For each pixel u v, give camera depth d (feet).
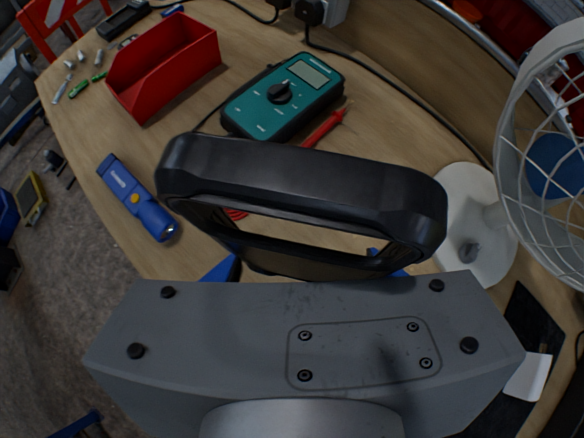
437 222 0.178
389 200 0.176
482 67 0.930
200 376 0.206
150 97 1.133
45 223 3.859
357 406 0.178
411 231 0.176
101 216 1.100
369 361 0.215
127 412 0.241
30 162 4.132
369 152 1.259
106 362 0.205
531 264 1.181
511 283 1.146
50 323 3.414
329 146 1.251
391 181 0.180
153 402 0.212
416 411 0.203
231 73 1.330
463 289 0.283
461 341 0.210
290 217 0.194
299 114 1.129
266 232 1.136
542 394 0.971
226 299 0.303
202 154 0.196
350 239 1.151
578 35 0.220
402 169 0.182
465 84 1.080
